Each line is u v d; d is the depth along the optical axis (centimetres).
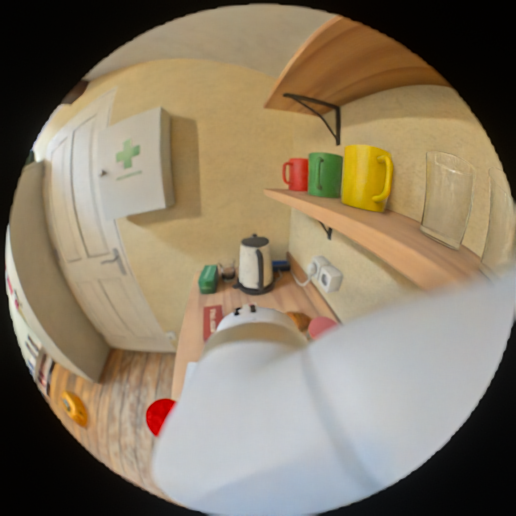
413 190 18.7
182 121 49.0
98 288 75.9
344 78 14.9
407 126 14.1
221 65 35.6
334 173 27.8
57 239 48.9
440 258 6.6
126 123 32.5
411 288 21.9
